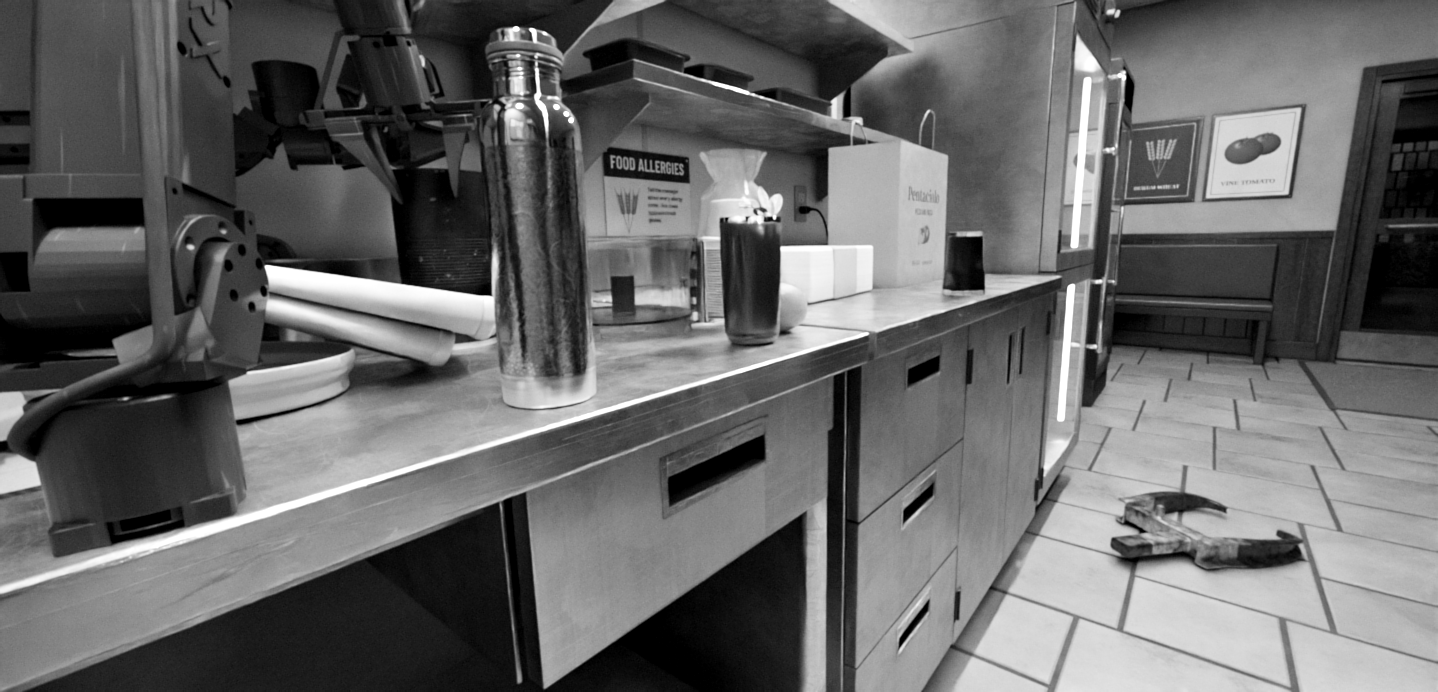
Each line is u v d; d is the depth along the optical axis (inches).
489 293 27.31
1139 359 188.90
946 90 73.85
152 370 9.48
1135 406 137.48
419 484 12.64
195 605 9.95
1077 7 65.20
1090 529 80.62
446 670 42.73
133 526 9.67
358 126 22.11
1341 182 174.30
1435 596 65.48
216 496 10.21
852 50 70.96
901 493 37.06
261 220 33.64
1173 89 194.27
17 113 23.20
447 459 13.10
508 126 15.16
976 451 49.40
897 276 53.27
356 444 13.94
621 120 44.41
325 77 21.93
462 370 21.90
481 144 15.67
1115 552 74.74
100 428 9.14
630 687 40.81
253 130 26.72
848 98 84.44
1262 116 181.96
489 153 15.46
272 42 33.30
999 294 47.13
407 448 13.61
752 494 23.88
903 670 40.50
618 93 42.49
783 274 42.12
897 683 39.81
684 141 59.52
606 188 52.37
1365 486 93.41
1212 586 67.48
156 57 9.99
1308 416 128.63
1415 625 60.74
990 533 55.82
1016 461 61.52
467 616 18.59
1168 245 199.13
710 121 53.30
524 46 15.22
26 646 8.50
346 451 13.48
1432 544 76.22
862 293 49.12
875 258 54.40
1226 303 180.36
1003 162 71.08
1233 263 189.50
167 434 9.66
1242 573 70.00
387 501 12.16
